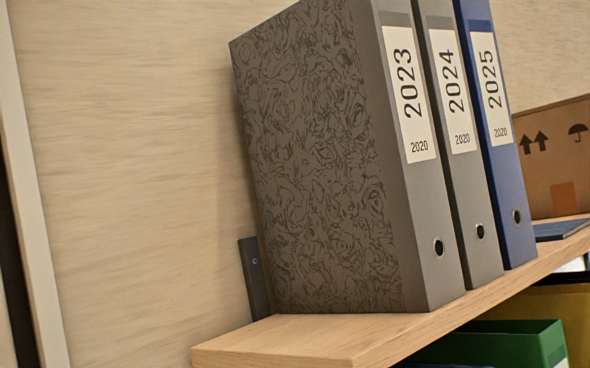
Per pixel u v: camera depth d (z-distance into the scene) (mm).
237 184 802
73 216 646
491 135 744
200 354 685
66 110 657
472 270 673
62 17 669
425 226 623
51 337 597
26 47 637
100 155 676
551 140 1133
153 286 698
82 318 637
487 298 665
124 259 678
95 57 689
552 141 1132
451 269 644
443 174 678
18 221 597
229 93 814
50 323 599
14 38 630
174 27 769
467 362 836
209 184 771
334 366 526
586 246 863
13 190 597
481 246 691
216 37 813
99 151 676
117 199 683
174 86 756
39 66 643
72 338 627
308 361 550
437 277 625
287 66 715
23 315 609
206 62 795
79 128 664
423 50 678
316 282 725
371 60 623
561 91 1562
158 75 742
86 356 634
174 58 762
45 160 634
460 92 706
